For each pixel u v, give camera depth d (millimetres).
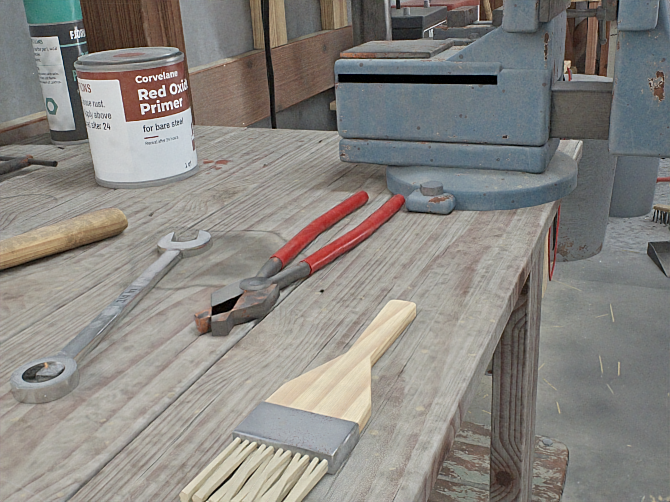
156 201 702
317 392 368
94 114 728
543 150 627
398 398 374
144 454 344
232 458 325
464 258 534
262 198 692
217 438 352
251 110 1571
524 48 601
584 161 2563
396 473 321
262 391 388
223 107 1470
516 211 618
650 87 577
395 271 520
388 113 666
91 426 368
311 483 309
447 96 639
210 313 451
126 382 404
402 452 334
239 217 646
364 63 659
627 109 590
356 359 395
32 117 1049
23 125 1016
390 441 342
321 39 1850
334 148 848
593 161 2572
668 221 3006
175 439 354
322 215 603
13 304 506
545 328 2274
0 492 325
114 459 342
